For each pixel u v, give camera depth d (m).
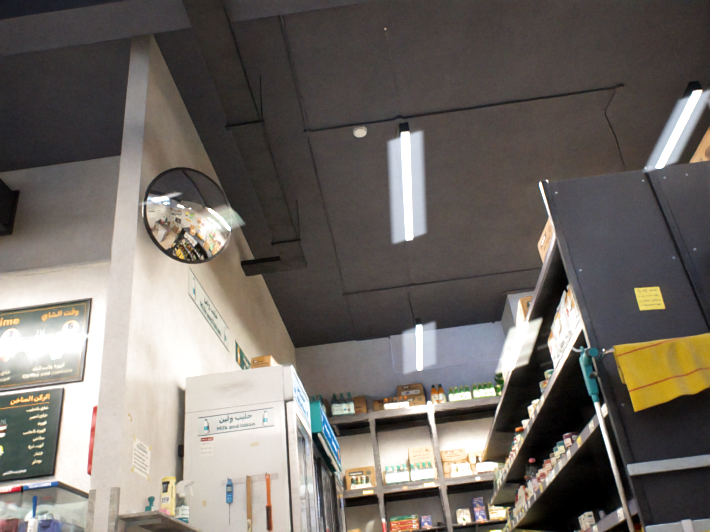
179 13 3.676
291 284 7.205
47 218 4.880
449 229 6.552
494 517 7.228
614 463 1.841
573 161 5.783
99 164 5.090
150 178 3.736
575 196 2.273
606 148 5.670
